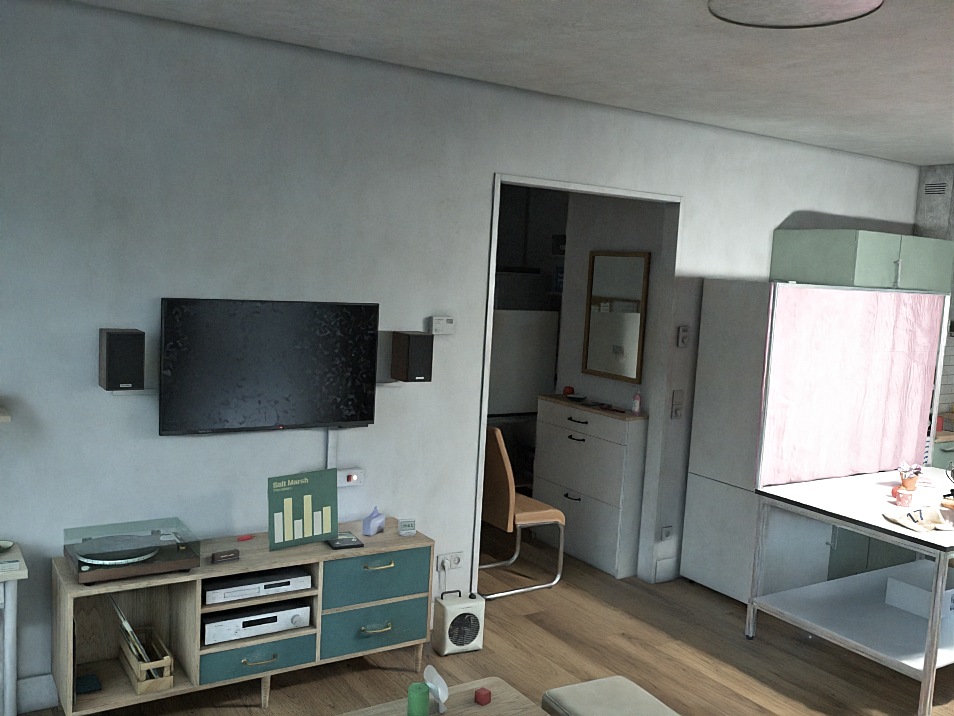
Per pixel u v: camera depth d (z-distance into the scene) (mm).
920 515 3993
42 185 3307
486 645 4336
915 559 5933
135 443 3601
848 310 4798
